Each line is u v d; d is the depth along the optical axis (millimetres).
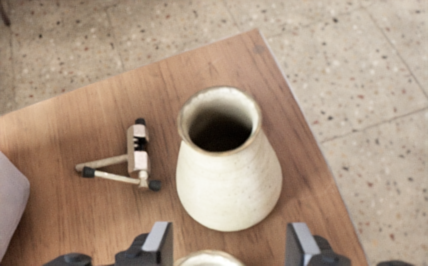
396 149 967
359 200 964
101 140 494
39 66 1692
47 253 458
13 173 431
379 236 903
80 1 1772
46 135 533
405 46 1066
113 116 503
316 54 1196
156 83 497
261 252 361
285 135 399
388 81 1051
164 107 478
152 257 139
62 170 499
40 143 531
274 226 366
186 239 399
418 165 922
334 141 1060
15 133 556
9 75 1742
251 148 304
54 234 465
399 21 1106
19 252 473
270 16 1332
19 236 483
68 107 538
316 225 348
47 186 498
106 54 1571
